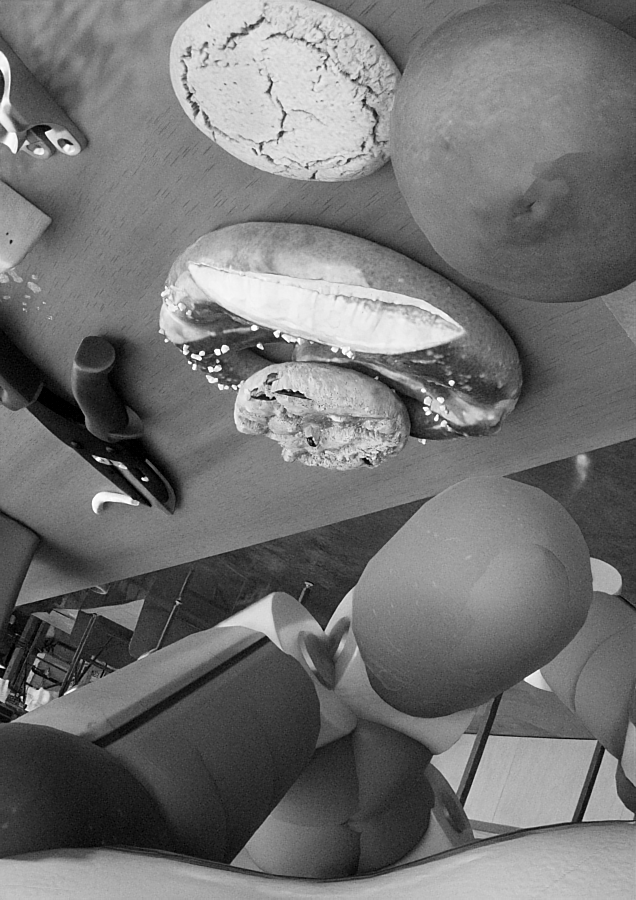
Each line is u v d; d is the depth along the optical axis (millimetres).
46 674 12244
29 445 656
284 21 218
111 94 282
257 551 4486
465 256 181
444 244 183
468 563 83
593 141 154
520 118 156
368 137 248
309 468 501
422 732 99
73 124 302
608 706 112
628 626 120
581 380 332
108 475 619
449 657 86
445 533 85
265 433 380
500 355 313
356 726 98
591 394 338
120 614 7585
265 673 83
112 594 6945
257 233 308
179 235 346
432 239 188
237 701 73
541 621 81
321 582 4556
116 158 314
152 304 402
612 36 159
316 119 246
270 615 94
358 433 362
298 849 100
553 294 183
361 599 96
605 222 163
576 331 308
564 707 5115
